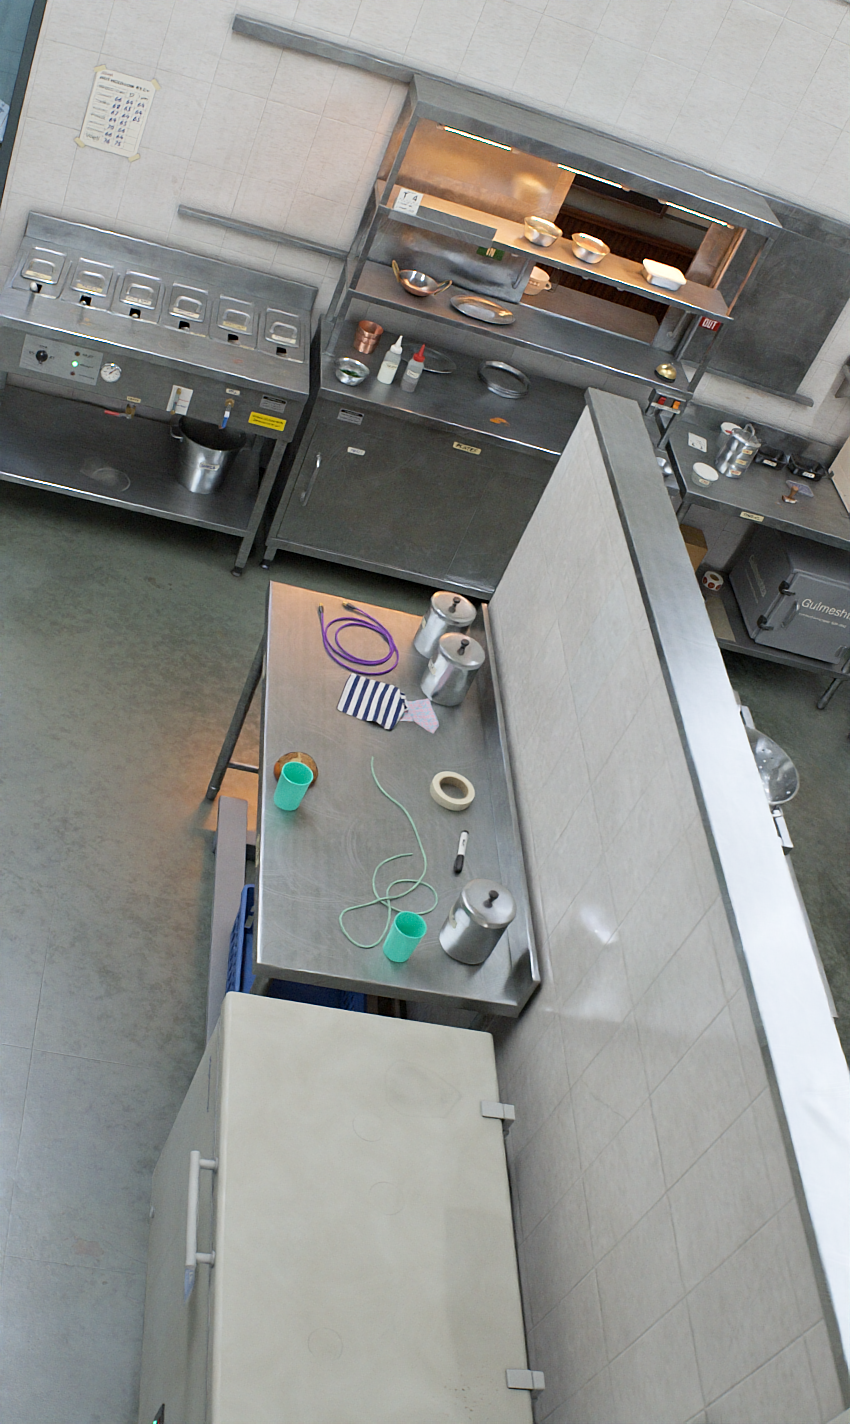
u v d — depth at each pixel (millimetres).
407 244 5161
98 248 5079
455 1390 2489
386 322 5417
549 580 3705
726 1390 2098
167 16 4545
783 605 5792
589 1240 2667
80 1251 3313
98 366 4755
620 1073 2710
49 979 3847
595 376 5633
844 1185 2052
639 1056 2652
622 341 5446
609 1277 2555
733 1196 2225
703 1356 2186
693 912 2578
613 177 4706
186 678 4914
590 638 3348
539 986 3188
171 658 4961
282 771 3357
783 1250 2055
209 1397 2353
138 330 4791
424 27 4634
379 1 4562
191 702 4837
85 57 4620
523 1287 2899
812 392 5730
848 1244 1973
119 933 4044
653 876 2766
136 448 5424
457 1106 2960
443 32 4650
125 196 4989
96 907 4081
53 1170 3443
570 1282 2700
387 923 3258
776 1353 2001
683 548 3248
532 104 4847
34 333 4628
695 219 6682
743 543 6248
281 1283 2533
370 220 5086
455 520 5384
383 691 3833
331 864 3335
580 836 3153
